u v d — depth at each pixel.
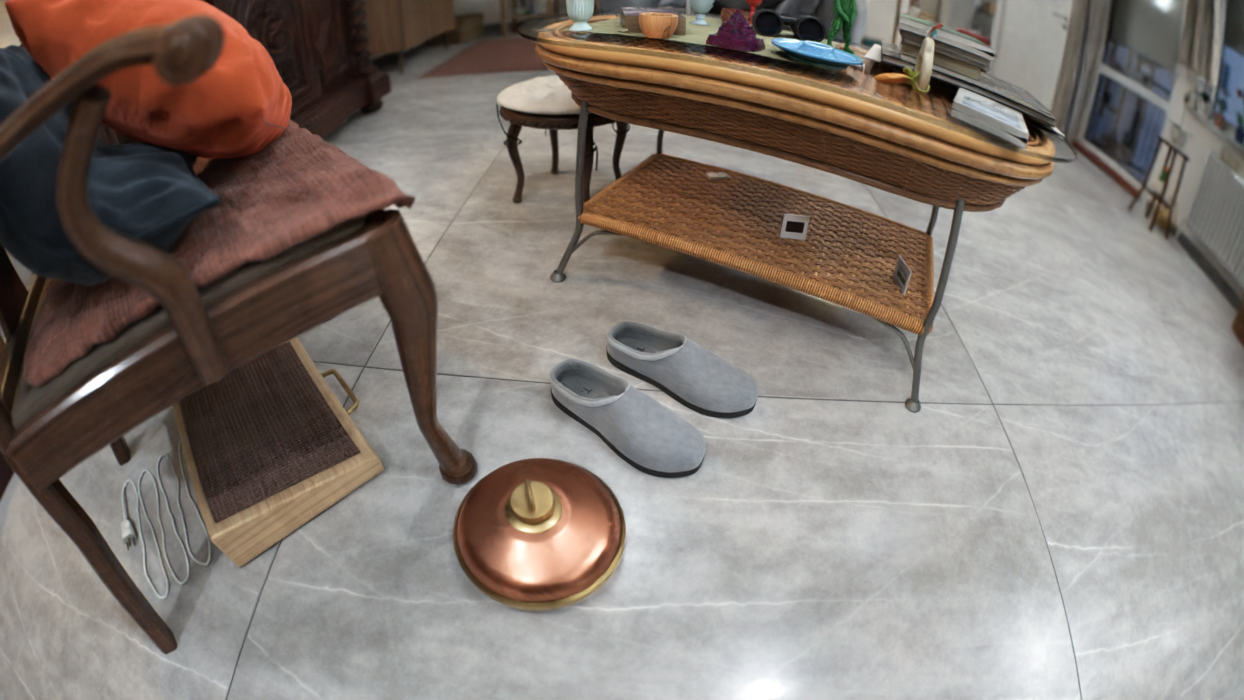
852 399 0.852
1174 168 1.658
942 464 0.737
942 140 0.527
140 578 0.517
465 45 3.465
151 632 0.413
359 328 0.982
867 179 0.661
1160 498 0.592
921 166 0.578
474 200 1.387
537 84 1.239
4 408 0.223
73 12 0.193
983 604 0.542
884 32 3.638
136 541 0.564
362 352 0.930
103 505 0.596
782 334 0.979
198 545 0.590
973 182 0.565
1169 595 0.429
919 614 0.551
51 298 0.336
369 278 0.471
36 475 0.254
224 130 0.371
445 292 1.069
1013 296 1.108
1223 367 0.875
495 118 1.947
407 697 0.484
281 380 0.784
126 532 0.552
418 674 0.509
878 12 3.525
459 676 0.514
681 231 0.969
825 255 0.923
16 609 0.349
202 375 0.376
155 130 0.337
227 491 0.580
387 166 1.613
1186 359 0.914
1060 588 0.527
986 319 1.030
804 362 0.921
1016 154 0.507
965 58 0.579
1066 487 0.666
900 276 0.844
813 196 1.109
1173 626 0.379
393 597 0.585
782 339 0.968
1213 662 0.259
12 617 0.331
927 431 0.791
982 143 0.506
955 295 1.097
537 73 2.555
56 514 0.282
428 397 0.608
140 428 0.745
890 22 3.561
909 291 0.846
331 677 0.486
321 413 0.742
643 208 1.031
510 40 3.493
